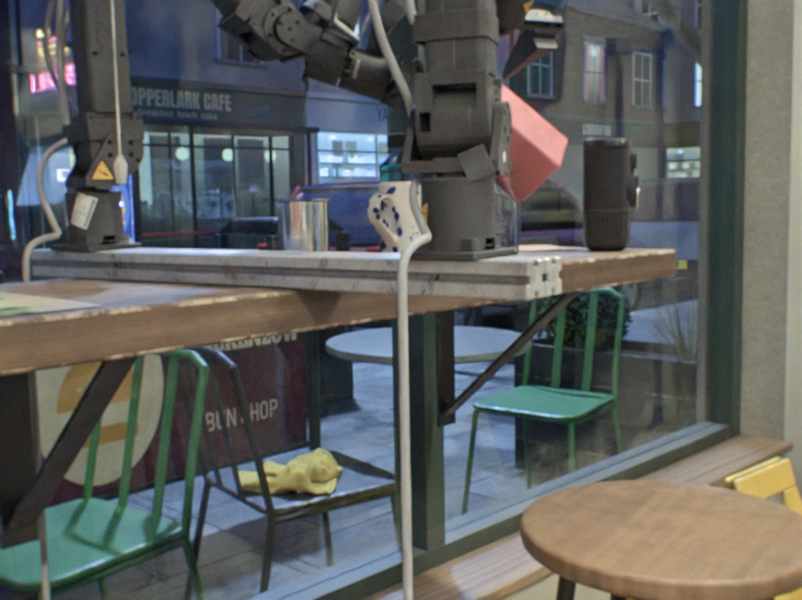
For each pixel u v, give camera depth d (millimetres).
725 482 1736
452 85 757
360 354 2502
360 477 2289
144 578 2820
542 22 1136
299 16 1130
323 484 2189
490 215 747
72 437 872
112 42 1005
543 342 3878
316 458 2296
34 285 937
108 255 979
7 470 975
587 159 1296
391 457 4097
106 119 1011
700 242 2584
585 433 3561
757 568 913
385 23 1169
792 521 1042
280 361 3467
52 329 676
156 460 3103
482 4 740
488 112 738
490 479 3746
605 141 1284
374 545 3053
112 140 1001
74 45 1019
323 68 1165
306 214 1121
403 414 705
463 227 735
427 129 780
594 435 3533
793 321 2465
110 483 2983
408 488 712
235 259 873
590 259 1178
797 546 968
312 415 3584
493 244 764
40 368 672
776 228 2432
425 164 749
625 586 907
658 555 952
